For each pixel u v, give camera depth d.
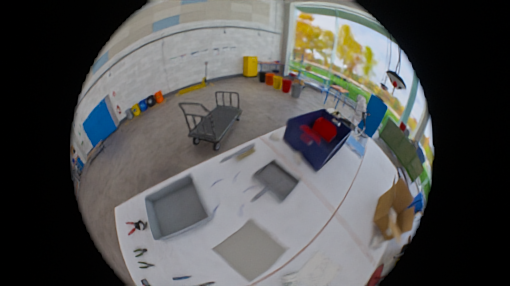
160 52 2.487
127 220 0.402
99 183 1.032
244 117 2.762
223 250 0.453
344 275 0.241
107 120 2.004
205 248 0.448
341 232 0.476
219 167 0.804
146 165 1.717
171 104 3.494
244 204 0.642
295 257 0.423
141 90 3.021
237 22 3.149
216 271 0.362
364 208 0.549
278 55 5.794
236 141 2.208
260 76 4.728
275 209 0.624
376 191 0.623
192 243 0.454
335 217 0.555
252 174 0.778
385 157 0.927
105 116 1.818
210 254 0.428
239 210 0.616
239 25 3.357
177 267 0.323
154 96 3.687
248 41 4.318
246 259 0.427
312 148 0.751
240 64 5.193
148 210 0.463
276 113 2.958
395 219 0.294
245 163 0.835
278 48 5.380
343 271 0.269
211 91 4.063
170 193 0.630
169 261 0.334
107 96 1.572
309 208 0.618
